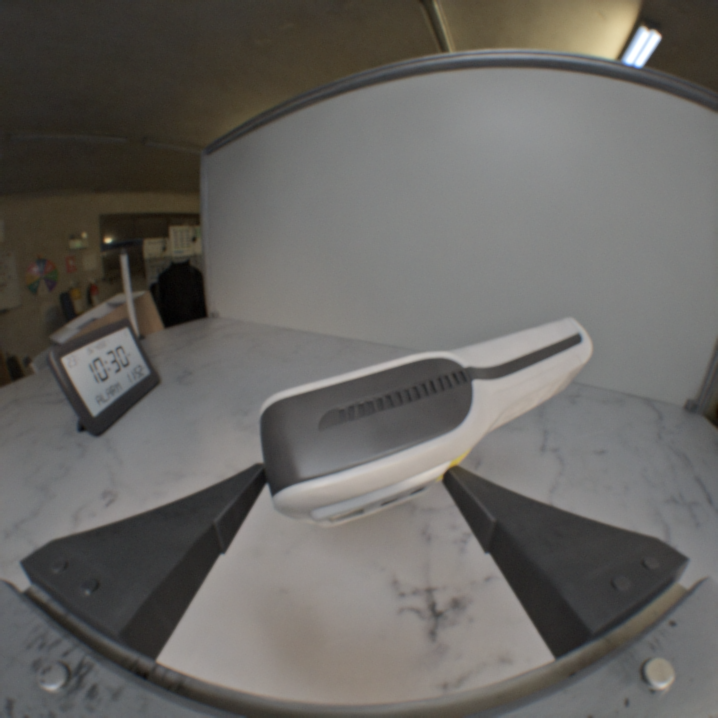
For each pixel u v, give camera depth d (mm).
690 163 174
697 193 191
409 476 91
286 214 748
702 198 187
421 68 395
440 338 641
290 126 629
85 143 1194
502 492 77
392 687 85
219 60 911
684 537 107
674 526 126
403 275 636
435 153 488
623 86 190
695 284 262
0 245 1222
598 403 400
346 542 202
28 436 239
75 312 2206
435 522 219
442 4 535
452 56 340
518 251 481
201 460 287
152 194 3095
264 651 105
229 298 1023
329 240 706
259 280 897
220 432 345
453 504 238
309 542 200
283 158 683
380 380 110
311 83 1362
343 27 778
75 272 2357
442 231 551
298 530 211
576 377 488
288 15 644
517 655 89
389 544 199
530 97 325
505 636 106
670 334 329
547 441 317
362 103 509
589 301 428
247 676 85
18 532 102
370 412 102
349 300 739
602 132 277
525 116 353
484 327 576
